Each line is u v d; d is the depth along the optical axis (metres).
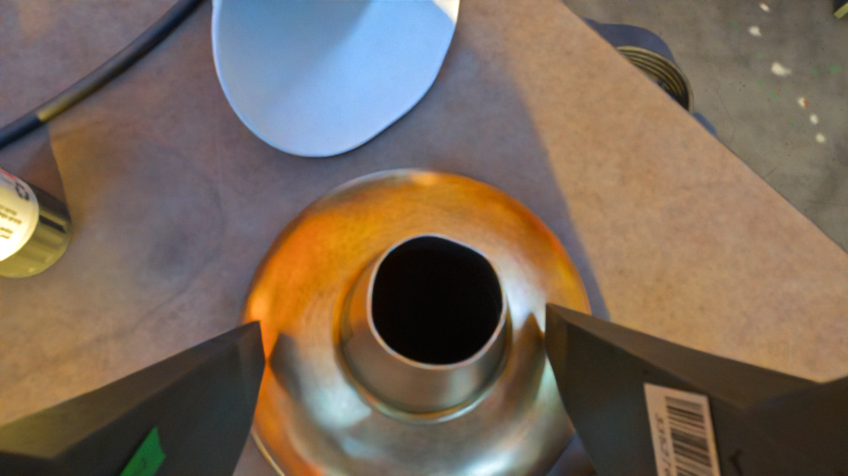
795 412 0.050
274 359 0.113
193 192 0.158
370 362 0.088
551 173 0.168
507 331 0.114
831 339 0.160
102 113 0.163
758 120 1.221
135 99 0.165
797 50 1.279
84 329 0.146
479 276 0.111
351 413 0.109
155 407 0.070
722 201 0.169
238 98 0.130
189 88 0.167
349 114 0.164
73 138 0.160
